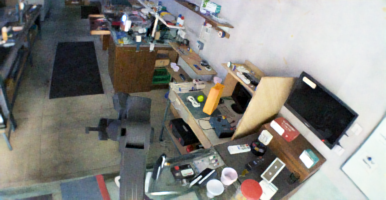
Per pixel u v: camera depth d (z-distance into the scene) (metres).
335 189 1.228
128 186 0.361
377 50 0.928
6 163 1.418
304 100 1.211
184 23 2.769
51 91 2.440
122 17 3.102
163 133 2.492
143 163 0.381
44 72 2.712
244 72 1.665
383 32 0.873
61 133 1.983
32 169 1.517
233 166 1.164
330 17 1.154
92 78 2.961
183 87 1.916
